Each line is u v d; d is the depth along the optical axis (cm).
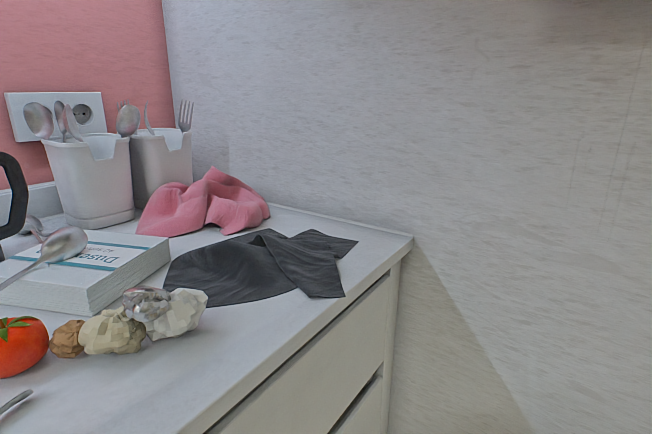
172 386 32.9
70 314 42.8
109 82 79.0
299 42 68.6
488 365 65.0
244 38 75.1
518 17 49.8
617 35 45.0
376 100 63.5
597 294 53.2
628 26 44.3
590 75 47.3
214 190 74.3
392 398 78.5
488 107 54.5
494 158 55.9
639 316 51.2
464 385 68.5
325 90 68.3
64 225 69.3
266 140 78.9
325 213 75.5
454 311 65.8
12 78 65.7
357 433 66.6
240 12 74.0
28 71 67.4
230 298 46.2
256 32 73.1
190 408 30.7
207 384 33.2
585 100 48.3
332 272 52.0
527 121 52.4
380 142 65.1
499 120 54.2
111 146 73.4
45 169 72.3
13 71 65.7
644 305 50.5
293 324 41.6
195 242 62.7
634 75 45.1
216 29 78.4
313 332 43.0
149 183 74.2
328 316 45.3
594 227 51.3
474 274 62.1
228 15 75.8
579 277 53.9
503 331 62.0
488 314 62.6
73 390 32.3
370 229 69.3
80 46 73.4
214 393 32.2
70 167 62.5
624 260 50.4
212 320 42.1
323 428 54.6
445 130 58.7
